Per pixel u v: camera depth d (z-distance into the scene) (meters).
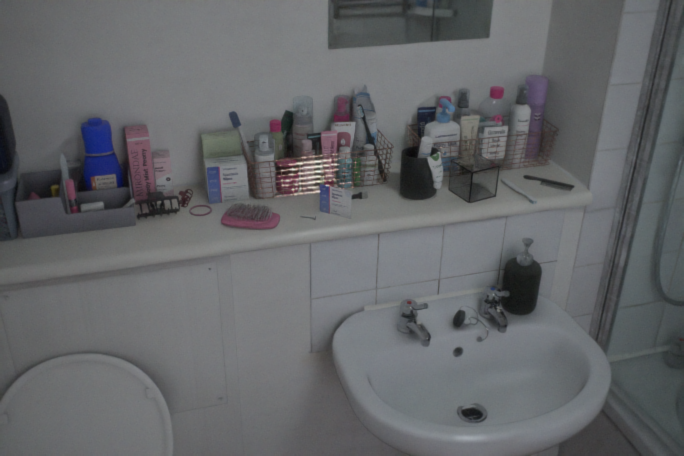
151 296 1.558
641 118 1.673
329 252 1.622
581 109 1.736
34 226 1.516
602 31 1.624
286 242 1.559
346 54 1.710
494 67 1.833
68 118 1.601
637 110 1.679
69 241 1.517
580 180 1.777
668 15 1.558
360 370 1.549
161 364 1.646
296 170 1.684
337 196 1.602
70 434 1.609
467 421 1.620
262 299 1.639
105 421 1.624
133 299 1.549
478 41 1.788
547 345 1.700
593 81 1.678
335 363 1.603
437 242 1.693
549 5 1.796
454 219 1.653
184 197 1.647
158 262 1.499
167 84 1.626
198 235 1.544
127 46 1.565
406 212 1.642
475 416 1.654
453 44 1.773
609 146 1.712
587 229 1.812
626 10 1.558
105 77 1.582
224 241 1.528
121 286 1.527
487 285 1.795
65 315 1.522
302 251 1.610
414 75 1.783
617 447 1.898
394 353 1.618
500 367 1.718
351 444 1.929
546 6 1.795
